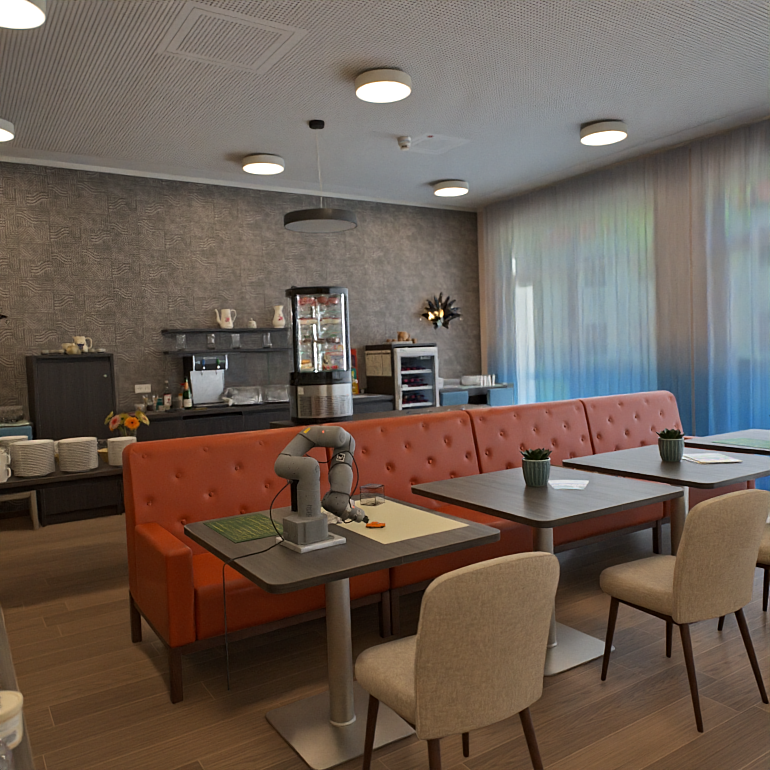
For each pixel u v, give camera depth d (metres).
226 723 2.602
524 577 1.789
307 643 3.288
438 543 2.288
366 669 2.032
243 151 6.236
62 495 5.908
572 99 5.223
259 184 7.451
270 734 2.515
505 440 4.506
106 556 4.882
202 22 3.824
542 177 7.595
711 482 3.116
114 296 6.670
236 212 7.328
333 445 2.466
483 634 1.771
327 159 6.585
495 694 1.842
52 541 5.350
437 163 6.866
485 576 1.724
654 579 2.667
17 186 6.204
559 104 5.320
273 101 5.046
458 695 1.792
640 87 5.045
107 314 6.639
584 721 2.528
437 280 8.817
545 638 1.953
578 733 2.452
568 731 2.466
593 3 3.772
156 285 6.886
